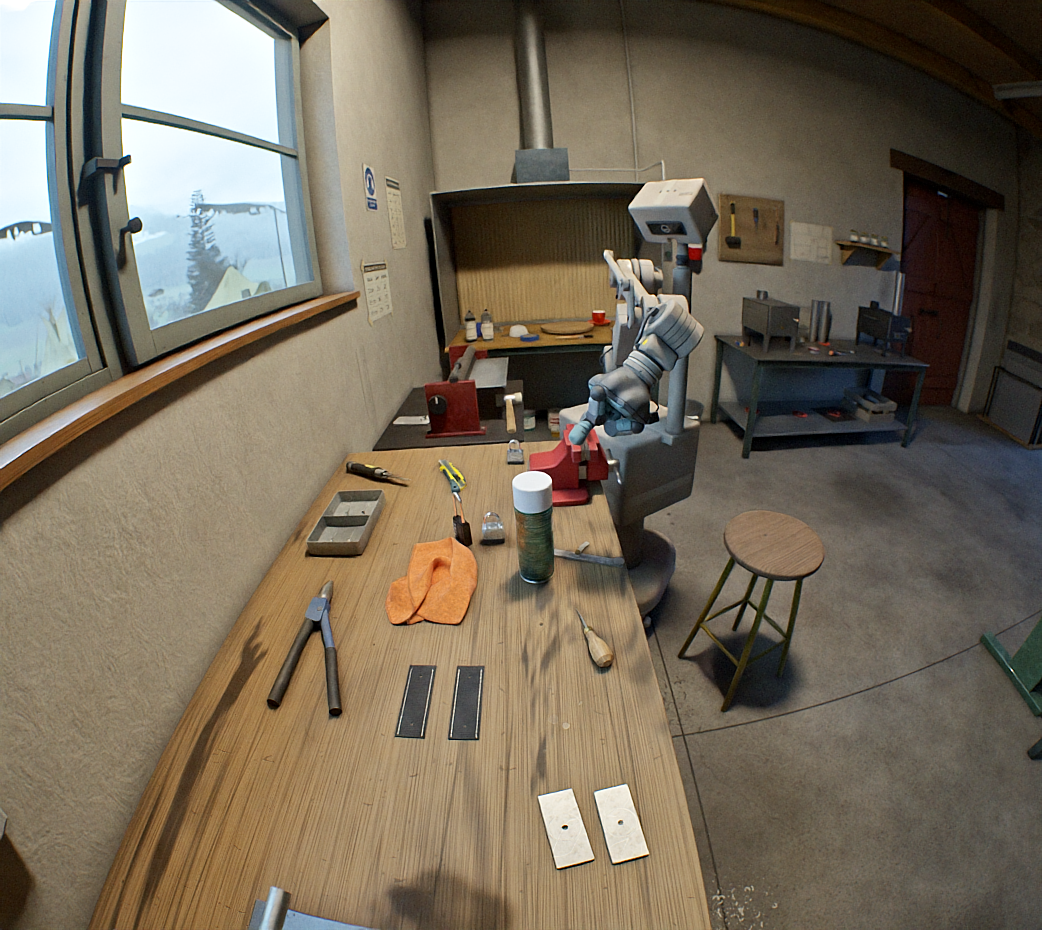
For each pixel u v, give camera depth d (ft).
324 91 3.349
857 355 8.510
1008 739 2.426
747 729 3.909
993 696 3.016
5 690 0.708
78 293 1.478
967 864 1.547
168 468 1.791
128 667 1.339
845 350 8.817
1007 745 2.373
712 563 6.445
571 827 1.213
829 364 8.215
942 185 7.528
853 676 4.124
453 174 8.660
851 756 3.234
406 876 1.068
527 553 2.332
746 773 3.449
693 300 9.855
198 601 1.908
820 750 3.428
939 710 3.249
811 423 9.387
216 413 2.201
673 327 2.004
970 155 6.769
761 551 3.656
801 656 4.606
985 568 4.914
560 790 1.366
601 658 1.840
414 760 1.507
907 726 3.267
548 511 2.233
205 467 2.088
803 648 4.707
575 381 10.900
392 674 1.909
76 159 1.216
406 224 6.454
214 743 1.481
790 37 6.377
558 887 1.025
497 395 5.655
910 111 6.657
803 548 3.597
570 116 7.984
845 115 7.174
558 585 2.400
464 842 1.195
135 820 1.037
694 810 3.225
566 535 2.802
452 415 4.887
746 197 8.531
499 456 3.866
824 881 2.174
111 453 1.419
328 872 1.050
